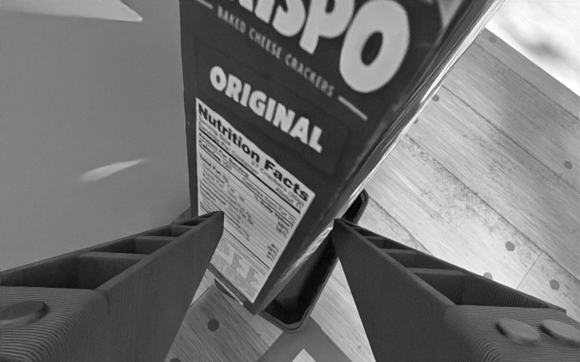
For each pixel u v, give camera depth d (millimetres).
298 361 361
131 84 190
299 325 313
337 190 76
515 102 497
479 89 500
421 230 420
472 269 408
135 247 68
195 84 88
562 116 494
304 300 362
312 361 362
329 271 329
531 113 492
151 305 53
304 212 90
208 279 382
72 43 146
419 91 59
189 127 104
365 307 76
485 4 52
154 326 55
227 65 76
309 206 87
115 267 53
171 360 352
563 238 430
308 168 78
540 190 451
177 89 224
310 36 58
